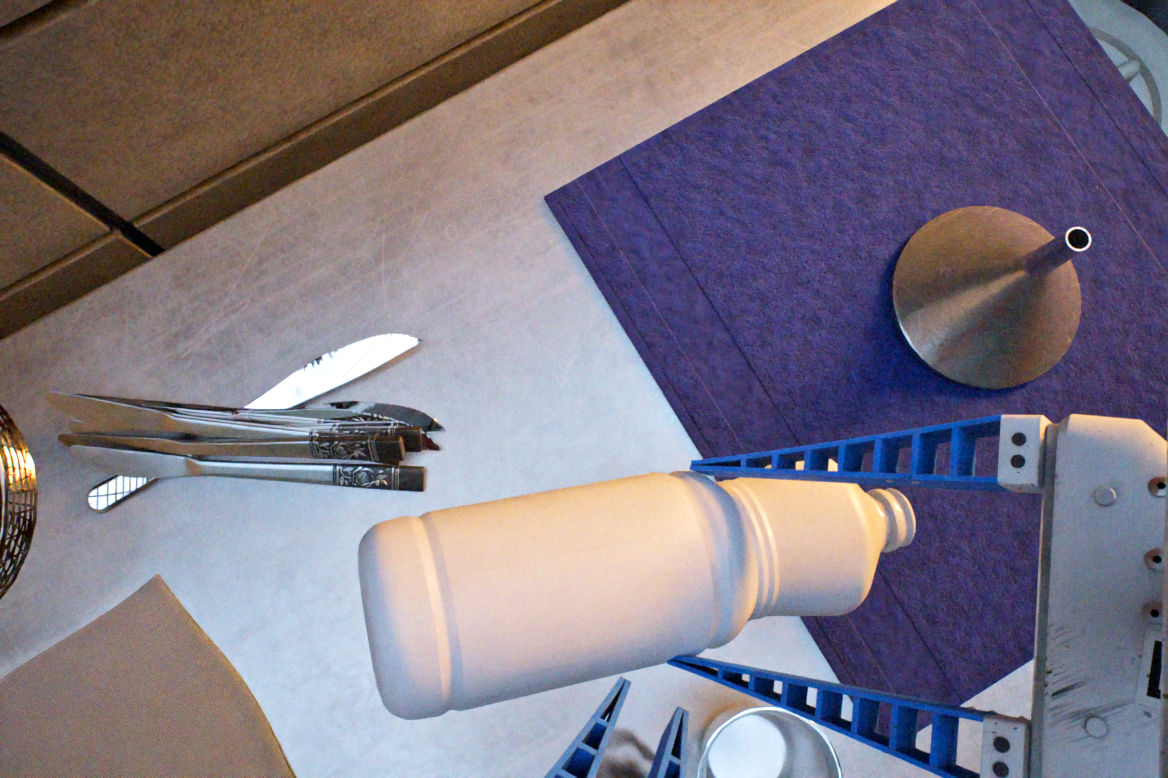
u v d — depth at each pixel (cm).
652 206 62.8
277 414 58.9
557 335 61.8
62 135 51.4
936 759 30.1
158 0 46.4
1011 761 28.8
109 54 47.9
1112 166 63.4
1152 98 108.6
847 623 58.5
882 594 58.8
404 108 68.0
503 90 64.5
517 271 62.4
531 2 64.4
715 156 63.4
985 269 56.3
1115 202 62.9
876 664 58.1
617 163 63.3
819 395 60.8
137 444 58.8
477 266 62.5
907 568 59.0
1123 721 26.7
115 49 47.8
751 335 61.4
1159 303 61.8
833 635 58.4
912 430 33.1
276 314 61.9
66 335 61.6
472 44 65.6
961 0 65.3
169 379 61.2
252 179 65.7
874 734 32.7
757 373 61.0
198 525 59.7
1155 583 27.0
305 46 55.7
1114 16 110.5
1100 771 26.8
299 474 59.1
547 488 60.2
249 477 59.1
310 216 63.0
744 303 61.7
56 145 51.9
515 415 60.9
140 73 50.3
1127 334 61.5
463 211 63.1
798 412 60.6
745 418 60.5
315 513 59.8
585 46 65.0
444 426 60.8
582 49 65.0
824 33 65.3
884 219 62.7
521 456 60.5
